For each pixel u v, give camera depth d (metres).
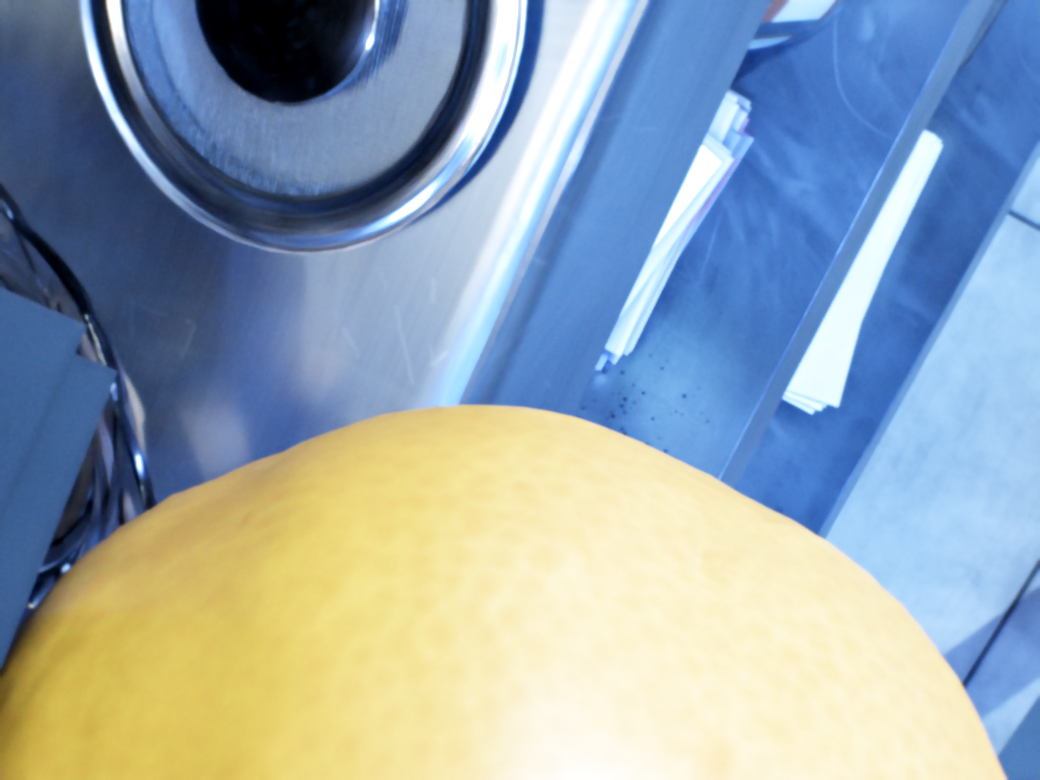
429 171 0.453
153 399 0.522
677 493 0.090
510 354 0.478
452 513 0.083
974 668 1.432
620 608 0.080
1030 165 1.256
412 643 0.077
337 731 0.075
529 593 0.079
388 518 0.083
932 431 1.411
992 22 1.189
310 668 0.077
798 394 1.319
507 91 0.442
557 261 0.468
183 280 0.509
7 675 0.088
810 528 1.364
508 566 0.080
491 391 0.482
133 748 0.079
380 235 0.465
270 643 0.079
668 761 0.076
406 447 0.088
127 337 0.522
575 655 0.077
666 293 0.975
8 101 0.525
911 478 1.426
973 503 1.407
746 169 0.941
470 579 0.079
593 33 0.439
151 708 0.080
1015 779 0.822
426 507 0.083
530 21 0.445
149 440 0.525
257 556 0.084
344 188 0.468
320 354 0.493
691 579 0.083
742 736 0.078
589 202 0.464
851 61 0.905
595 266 0.493
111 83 0.493
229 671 0.079
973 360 1.385
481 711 0.075
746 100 0.925
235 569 0.084
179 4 0.492
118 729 0.080
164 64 0.498
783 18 0.835
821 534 1.368
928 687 0.087
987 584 1.414
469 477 0.085
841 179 0.919
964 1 0.875
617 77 0.444
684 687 0.078
